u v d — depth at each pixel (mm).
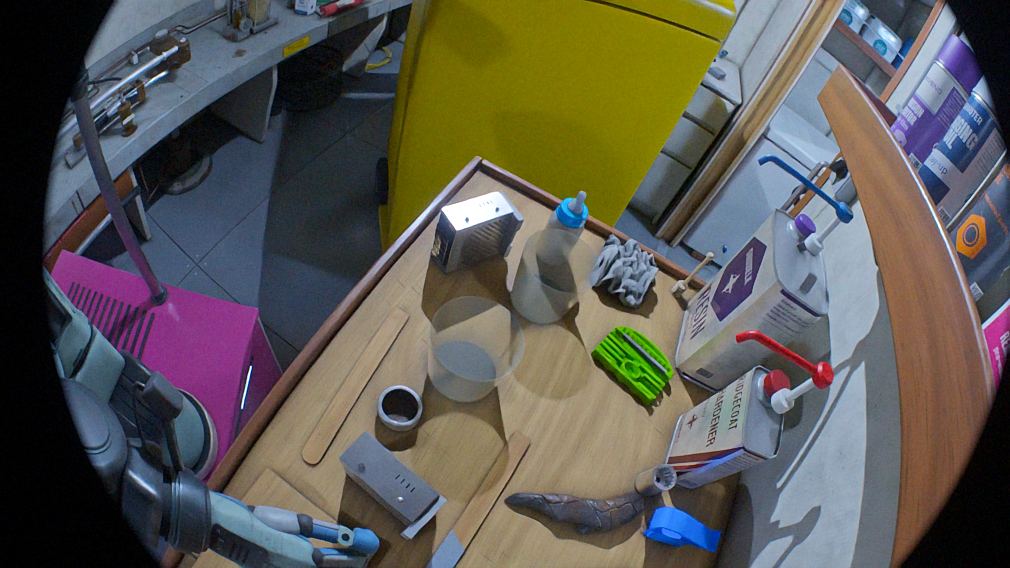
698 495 519
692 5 970
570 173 1386
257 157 1815
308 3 1584
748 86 1754
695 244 2239
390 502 340
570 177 1400
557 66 1051
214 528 174
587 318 657
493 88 1057
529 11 904
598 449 531
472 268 651
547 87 1098
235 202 1628
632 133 1313
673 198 2299
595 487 496
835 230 643
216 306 762
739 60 2065
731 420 451
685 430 547
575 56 1039
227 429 627
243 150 1812
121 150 881
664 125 1318
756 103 1610
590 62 1064
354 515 392
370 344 525
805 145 1723
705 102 1776
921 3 1176
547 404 553
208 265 1414
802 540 342
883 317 426
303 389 463
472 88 1039
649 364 621
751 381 458
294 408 444
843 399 432
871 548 236
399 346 541
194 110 1153
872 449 330
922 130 316
